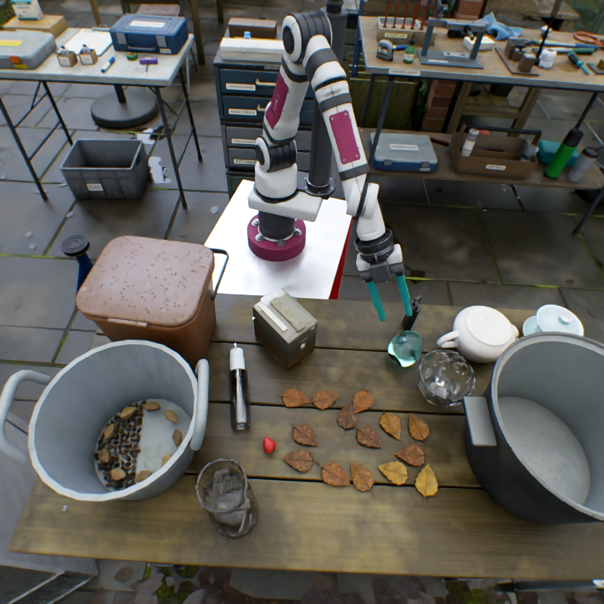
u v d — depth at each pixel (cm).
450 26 159.9
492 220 239.0
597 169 225.0
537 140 207.3
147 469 70.1
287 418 77.7
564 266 218.0
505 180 214.0
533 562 64.2
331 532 65.9
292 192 99.0
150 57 188.2
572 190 261.7
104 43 195.0
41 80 180.2
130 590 122.8
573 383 73.6
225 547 63.9
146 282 71.2
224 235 116.5
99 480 68.3
